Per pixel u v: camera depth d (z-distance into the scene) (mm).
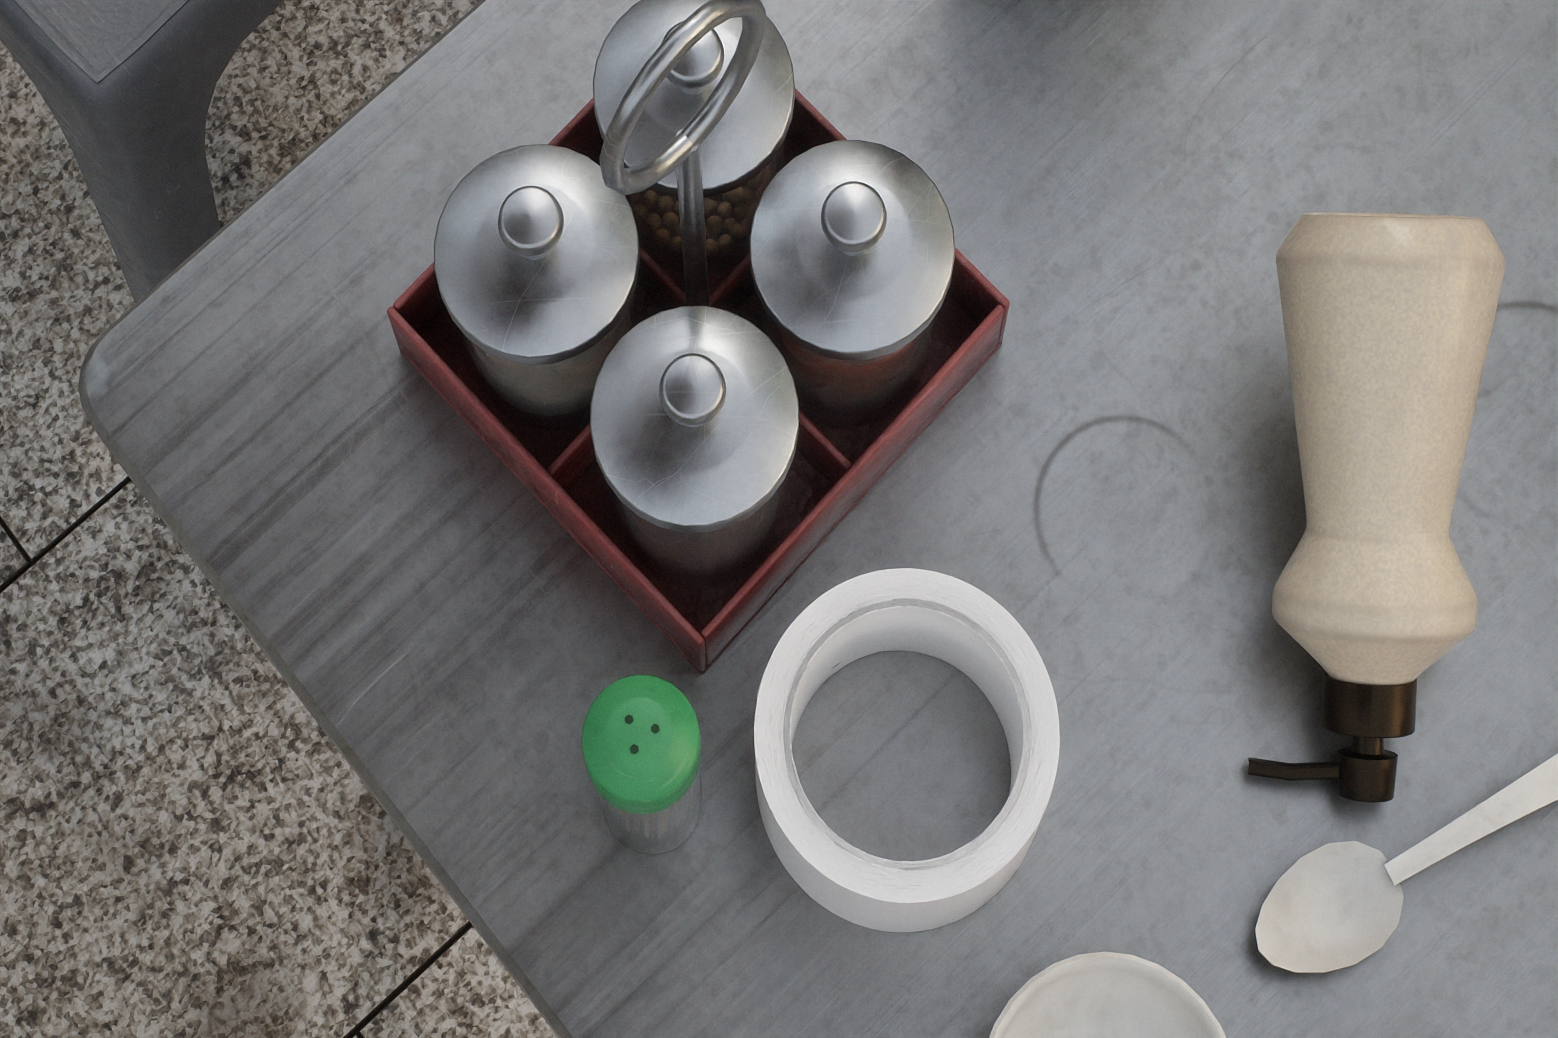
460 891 914
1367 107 989
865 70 995
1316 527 893
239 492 952
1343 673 894
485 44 999
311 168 986
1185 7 1001
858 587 890
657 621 928
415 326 954
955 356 926
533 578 943
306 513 950
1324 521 889
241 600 942
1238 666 932
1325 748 924
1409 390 865
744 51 804
